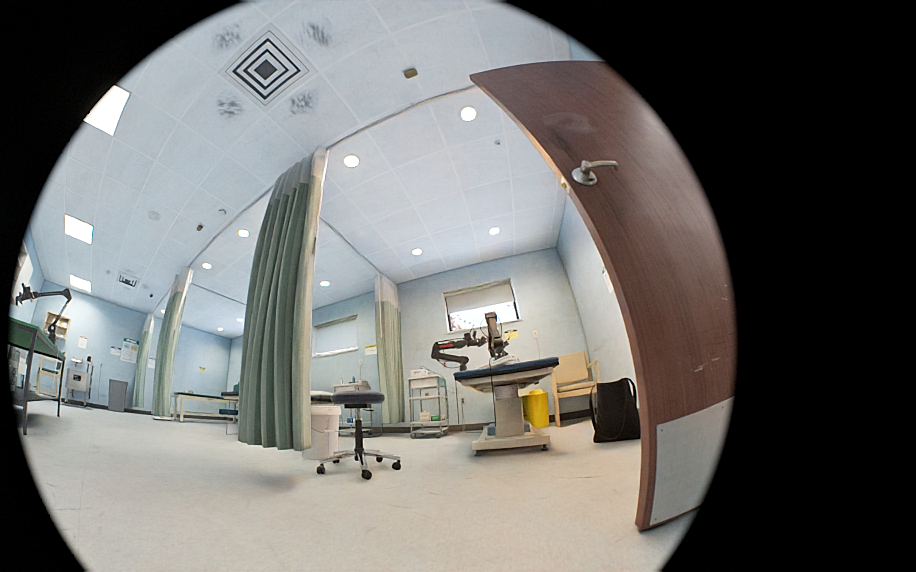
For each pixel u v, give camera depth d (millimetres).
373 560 453
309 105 1366
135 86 590
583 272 2330
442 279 4051
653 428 289
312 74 1089
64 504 231
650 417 300
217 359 6756
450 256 3632
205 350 6419
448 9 538
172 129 1186
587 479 664
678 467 217
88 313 3296
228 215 2480
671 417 264
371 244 3351
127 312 4310
